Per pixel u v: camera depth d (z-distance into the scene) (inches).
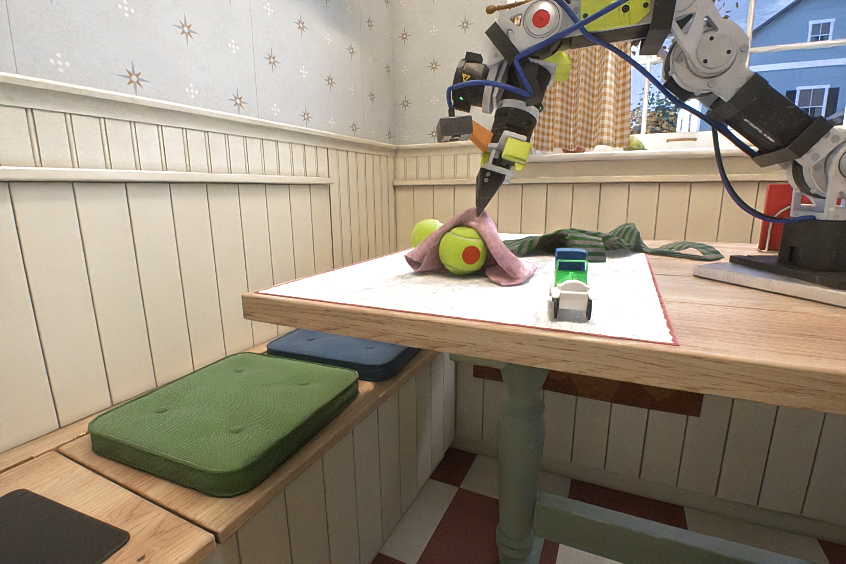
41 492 22.55
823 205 20.04
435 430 47.00
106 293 31.12
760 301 17.01
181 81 35.69
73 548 18.75
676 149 51.87
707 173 52.15
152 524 20.44
